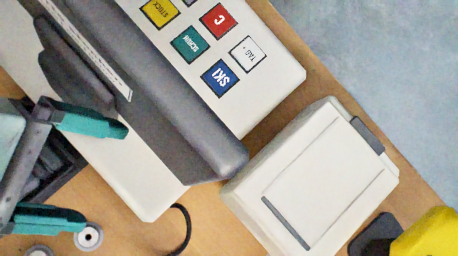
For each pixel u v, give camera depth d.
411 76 2.011
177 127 0.402
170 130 0.426
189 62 0.770
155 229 0.770
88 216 0.750
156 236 0.769
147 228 0.767
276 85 0.800
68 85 0.583
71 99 0.590
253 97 0.787
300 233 0.701
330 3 1.977
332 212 0.717
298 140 0.723
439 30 2.080
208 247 0.785
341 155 0.735
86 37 0.425
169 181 0.735
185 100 0.402
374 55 1.986
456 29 2.102
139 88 0.404
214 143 0.402
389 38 2.016
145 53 0.401
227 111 0.773
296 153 0.719
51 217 0.516
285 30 0.878
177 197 0.740
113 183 0.719
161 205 0.726
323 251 0.705
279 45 0.813
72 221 0.534
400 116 1.969
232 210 0.784
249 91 0.787
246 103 0.783
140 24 0.763
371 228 0.843
